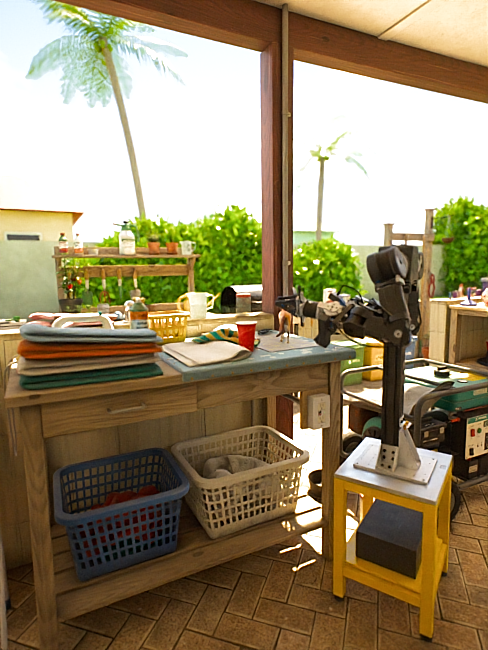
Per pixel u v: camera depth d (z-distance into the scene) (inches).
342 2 74.91
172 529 61.27
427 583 51.17
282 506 66.21
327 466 64.53
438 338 106.64
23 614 57.71
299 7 75.97
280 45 76.37
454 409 78.74
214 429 79.38
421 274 59.22
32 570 66.12
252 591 60.56
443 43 89.60
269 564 65.90
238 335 60.30
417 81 93.56
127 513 57.05
